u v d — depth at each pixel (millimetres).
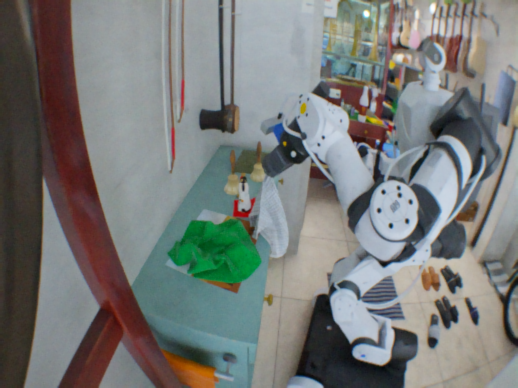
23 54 65
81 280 368
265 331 1261
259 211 683
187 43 771
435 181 269
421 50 412
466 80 2131
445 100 376
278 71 1223
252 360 541
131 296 270
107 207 460
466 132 262
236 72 1264
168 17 601
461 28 1792
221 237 708
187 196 938
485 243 1413
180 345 581
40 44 99
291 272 1636
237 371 593
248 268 642
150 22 516
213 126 919
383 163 860
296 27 1094
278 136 591
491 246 1388
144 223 634
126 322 254
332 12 1015
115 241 495
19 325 72
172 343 589
